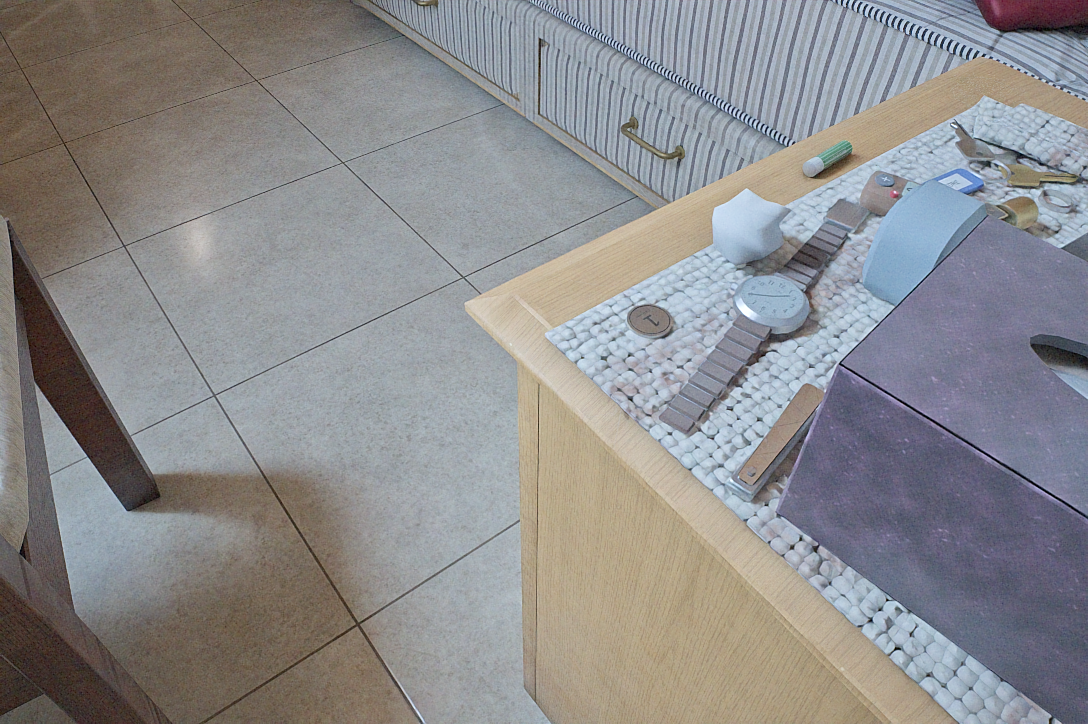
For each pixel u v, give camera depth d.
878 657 0.292
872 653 0.293
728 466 0.343
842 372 0.259
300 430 1.073
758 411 0.364
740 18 1.038
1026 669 0.266
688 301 0.415
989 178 0.494
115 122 1.627
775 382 0.377
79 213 1.405
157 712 0.575
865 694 0.289
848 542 0.302
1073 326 0.274
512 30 1.453
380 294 1.266
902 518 0.274
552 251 1.348
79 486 1.002
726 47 1.077
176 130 1.605
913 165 0.512
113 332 1.196
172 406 1.098
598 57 1.291
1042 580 0.242
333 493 1.005
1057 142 0.525
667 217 0.471
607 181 1.496
